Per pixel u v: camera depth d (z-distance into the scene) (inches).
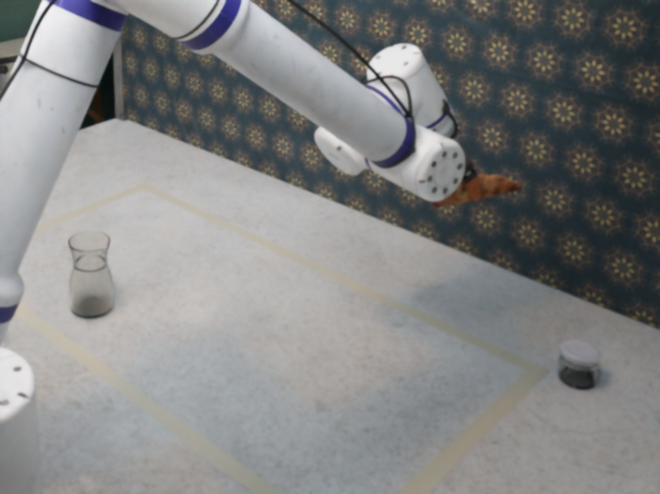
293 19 83.14
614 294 64.27
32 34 44.21
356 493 48.13
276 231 77.66
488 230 71.28
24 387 39.81
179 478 49.46
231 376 58.22
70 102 45.64
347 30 78.59
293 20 83.16
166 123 99.99
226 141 92.97
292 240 76.03
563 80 64.52
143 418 54.37
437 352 60.29
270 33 44.93
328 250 74.24
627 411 54.01
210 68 92.92
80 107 46.26
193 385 57.39
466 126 71.21
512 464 49.95
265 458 50.86
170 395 56.45
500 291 67.54
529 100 66.77
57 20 45.38
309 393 56.40
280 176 87.89
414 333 62.50
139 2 41.40
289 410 54.86
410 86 57.22
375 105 49.61
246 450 51.52
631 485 48.16
